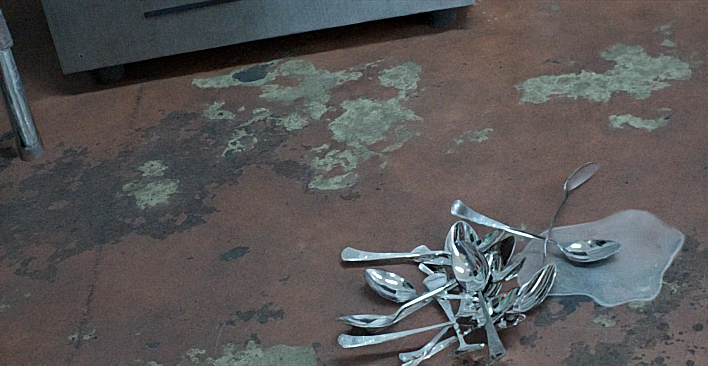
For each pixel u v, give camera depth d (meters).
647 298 1.031
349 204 1.214
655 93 1.276
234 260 1.174
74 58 1.460
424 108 1.330
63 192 1.323
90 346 1.108
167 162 1.334
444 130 1.289
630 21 1.404
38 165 1.377
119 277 1.184
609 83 1.307
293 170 1.278
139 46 1.453
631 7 1.429
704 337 0.981
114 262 1.205
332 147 1.300
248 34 1.447
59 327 1.138
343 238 1.172
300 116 1.361
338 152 1.291
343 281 1.121
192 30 1.444
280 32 1.446
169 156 1.343
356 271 1.129
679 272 1.049
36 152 1.385
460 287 1.086
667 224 1.103
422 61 1.411
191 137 1.366
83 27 1.440
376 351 1.039
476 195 1.189
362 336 1.026
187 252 1.197
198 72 1.483
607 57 1.349
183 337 1.096
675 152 1.188
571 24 1.421
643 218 1.116
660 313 1.013
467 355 0.964
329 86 1.402
